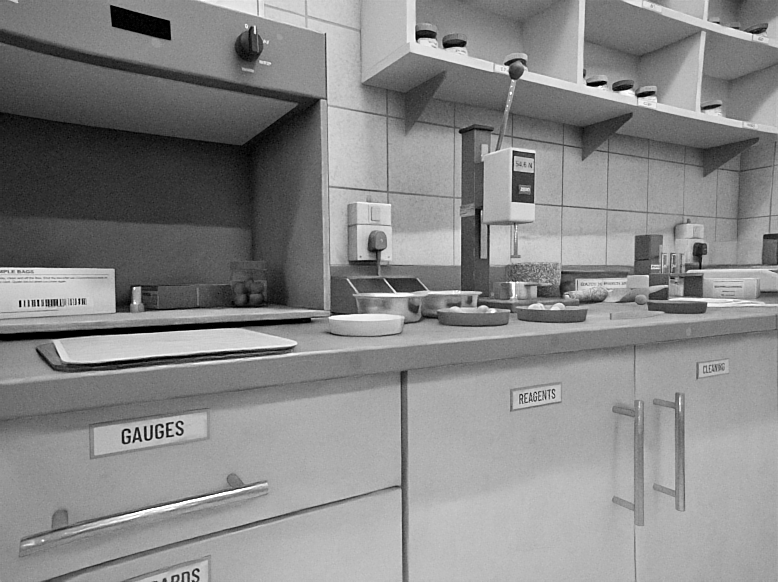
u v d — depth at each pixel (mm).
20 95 747
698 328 791
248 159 1031
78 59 625
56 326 599
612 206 1705
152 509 420
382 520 577
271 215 939
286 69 723
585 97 1350
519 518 681
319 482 537
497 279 1429
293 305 863
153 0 639
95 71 650
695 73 1578
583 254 1645
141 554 461
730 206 2046
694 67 1581
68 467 427
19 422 410
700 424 882
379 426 571
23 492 414
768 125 1877
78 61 629
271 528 513
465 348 570
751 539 960
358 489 560
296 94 733
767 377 981
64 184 882
